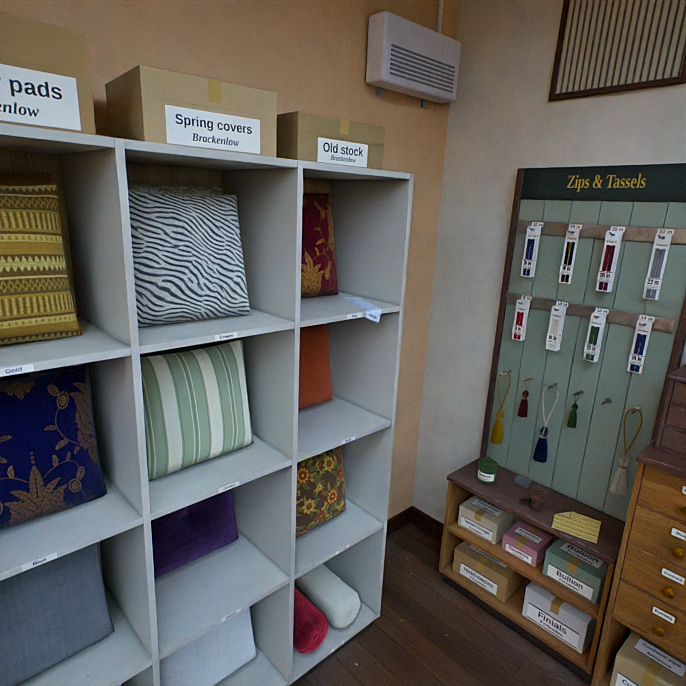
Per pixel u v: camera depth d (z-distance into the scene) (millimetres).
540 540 2233
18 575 1292
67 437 1265
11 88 979
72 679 1367
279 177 1453
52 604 1331
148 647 1438
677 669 1848
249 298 1674
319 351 1979
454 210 2486
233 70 1646
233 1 1597
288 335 1541
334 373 2169
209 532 1783
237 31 1627
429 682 2015
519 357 2299
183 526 1733
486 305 2434
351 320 2037
